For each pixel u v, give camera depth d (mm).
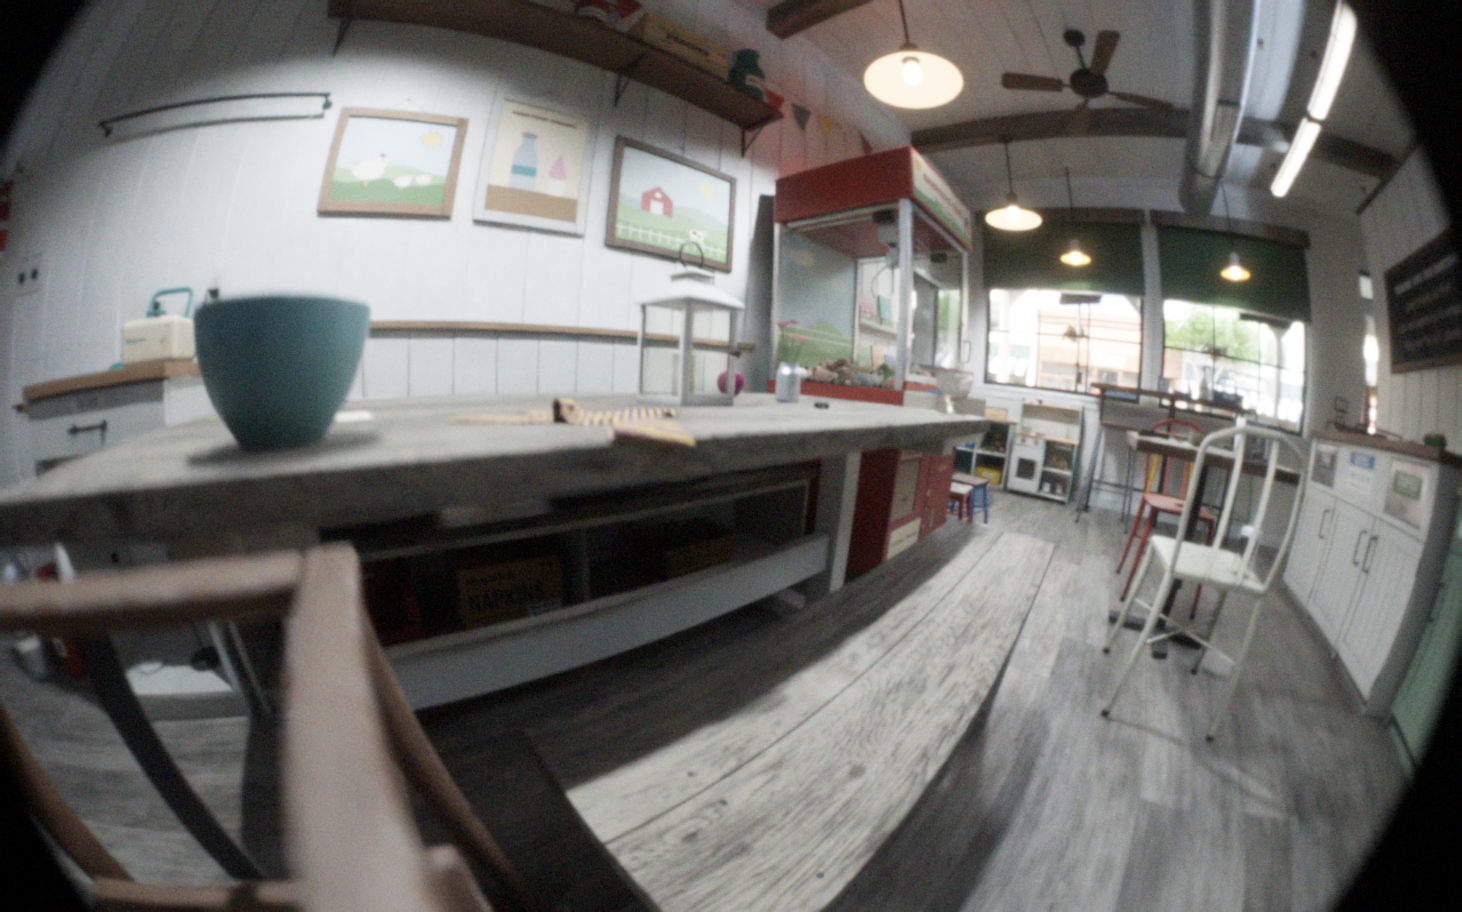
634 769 345
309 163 756
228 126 510
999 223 2617
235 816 300
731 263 1849
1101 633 1175
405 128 916
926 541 982
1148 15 680
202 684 480
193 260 575
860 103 2352
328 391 273
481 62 996
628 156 1442
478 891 163
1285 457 1472
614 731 394
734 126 1738
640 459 393
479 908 149
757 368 2086
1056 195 2854
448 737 768
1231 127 696
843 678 496
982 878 448
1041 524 2501
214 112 449
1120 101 1465
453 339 1165
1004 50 1539
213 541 190
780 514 1902
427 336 1108
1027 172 2910
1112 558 1846
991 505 2969
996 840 525
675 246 1661
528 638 715
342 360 278
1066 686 945
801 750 377
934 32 1599
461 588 996
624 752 366
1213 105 690
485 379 1253
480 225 1177
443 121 980
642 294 1619
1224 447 1627
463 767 695
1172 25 624
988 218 2569
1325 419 1092
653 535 1714
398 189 967
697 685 482
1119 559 1821
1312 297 1030
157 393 392
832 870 235
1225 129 743
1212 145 929
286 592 136
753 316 2015
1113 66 1206
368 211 921
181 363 460
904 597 708
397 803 63
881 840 259
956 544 959
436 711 839
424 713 820
